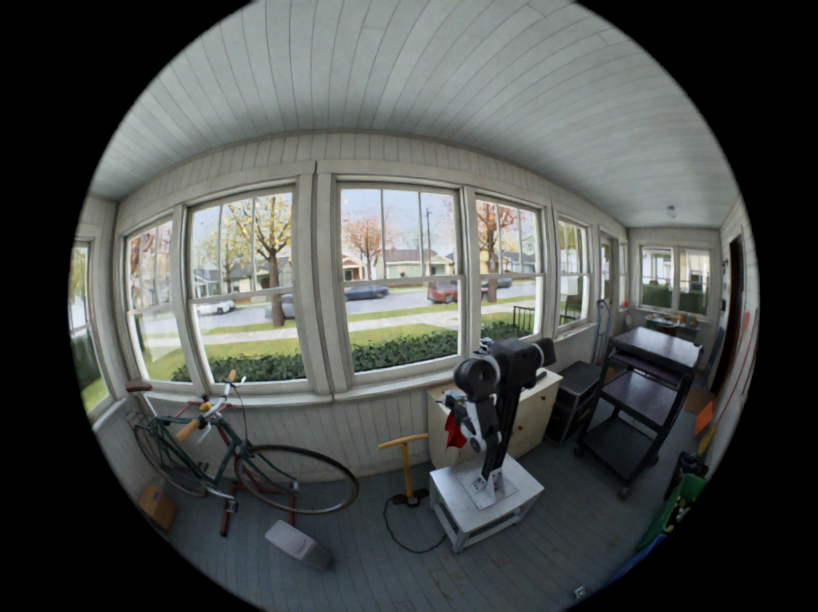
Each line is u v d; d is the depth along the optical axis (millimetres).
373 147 973
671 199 824
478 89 589
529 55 296
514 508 549
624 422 998
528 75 417
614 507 421
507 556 451
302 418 1034
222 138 568
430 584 341
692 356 382
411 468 1309
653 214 1410
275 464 983
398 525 791
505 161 1275
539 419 1186
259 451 597
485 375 542
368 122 860
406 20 208
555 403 1348
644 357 667
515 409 629
